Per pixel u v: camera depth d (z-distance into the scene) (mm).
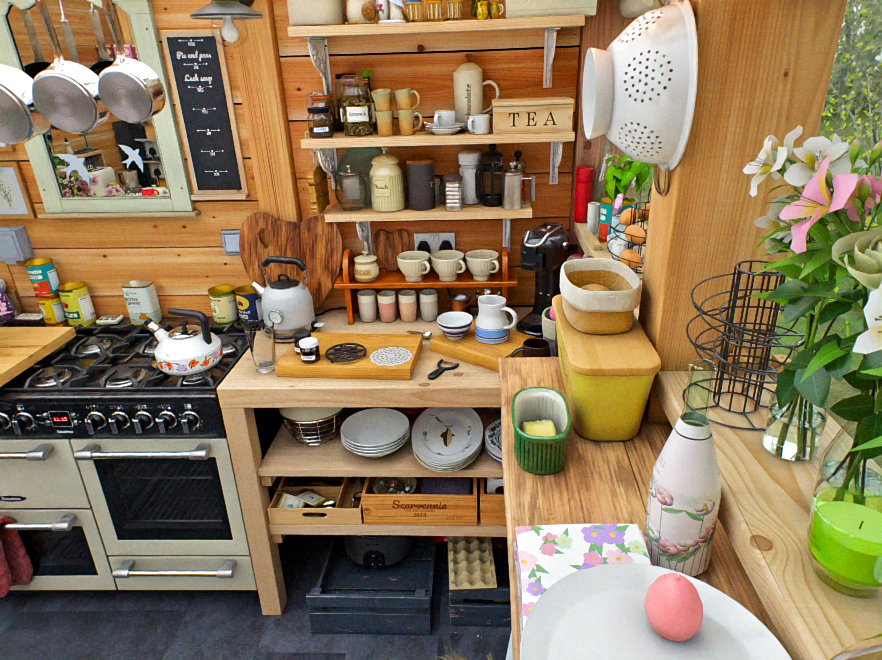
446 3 1920
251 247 2238
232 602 2287
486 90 2065
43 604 2322
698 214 1021
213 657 2085
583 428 1122
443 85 2066
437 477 2111
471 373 1881
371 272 2177
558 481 1029
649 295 1165
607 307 1127
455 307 2211
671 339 1114
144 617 2245
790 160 821
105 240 2356
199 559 2152
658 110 923
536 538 839
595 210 1951
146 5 1994
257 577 2156
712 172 993
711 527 810
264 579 2159
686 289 1074
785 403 722
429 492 2061
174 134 2151
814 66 925
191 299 2437
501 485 2025
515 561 854
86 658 2107
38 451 1936
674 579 654
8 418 1942
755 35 912
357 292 2333
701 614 649
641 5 1674
